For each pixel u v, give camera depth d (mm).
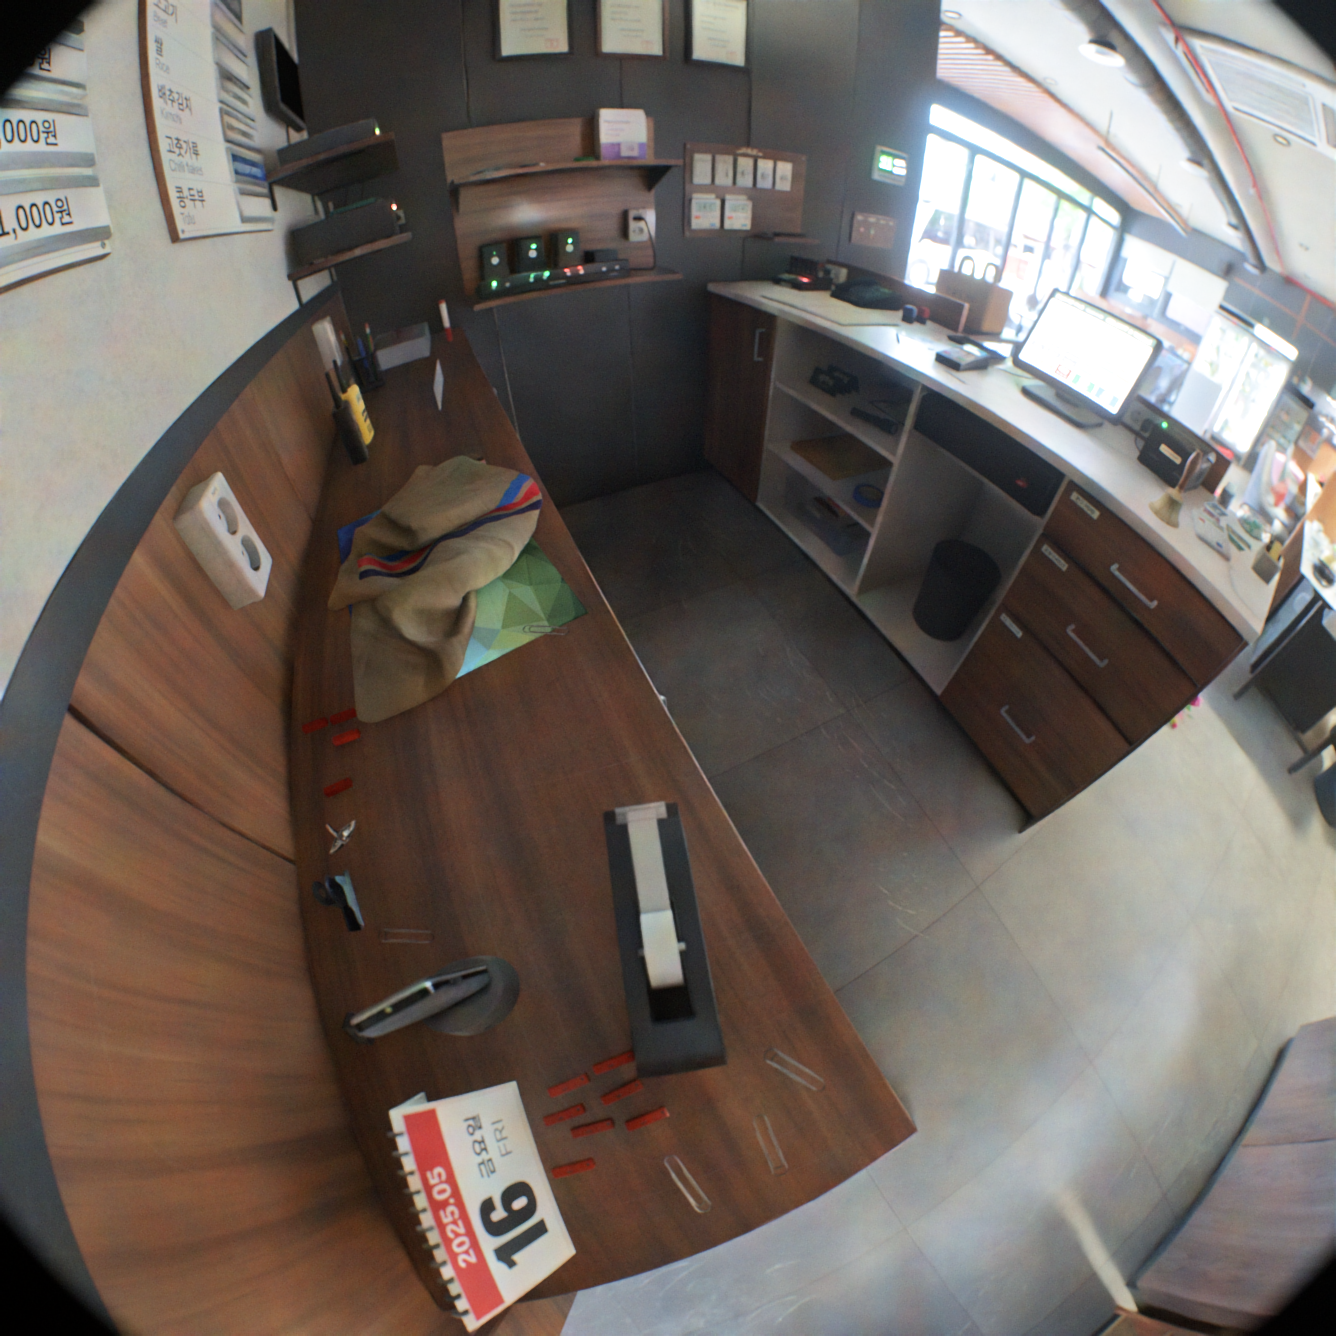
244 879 256
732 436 1951
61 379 123
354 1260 110
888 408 1476
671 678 1570
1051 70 1185
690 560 1923
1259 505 1801
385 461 747
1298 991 636
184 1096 103
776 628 1705
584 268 1253
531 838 363
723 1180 210
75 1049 59
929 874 1168
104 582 178
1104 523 748
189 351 297
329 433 824
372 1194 172
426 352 1148
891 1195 654
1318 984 605
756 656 1628
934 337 1268
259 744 348
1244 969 786
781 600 1791
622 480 2188
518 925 320
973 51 1291
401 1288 115
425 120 787
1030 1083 778
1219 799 1198
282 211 553
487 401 884
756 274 1670
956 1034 897
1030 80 1417
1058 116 1814
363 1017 169
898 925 1089
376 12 410
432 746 410
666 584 1837
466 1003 259
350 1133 202
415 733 418
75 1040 62
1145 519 663
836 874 1183
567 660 472
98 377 163
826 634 1691
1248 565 618
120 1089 70
